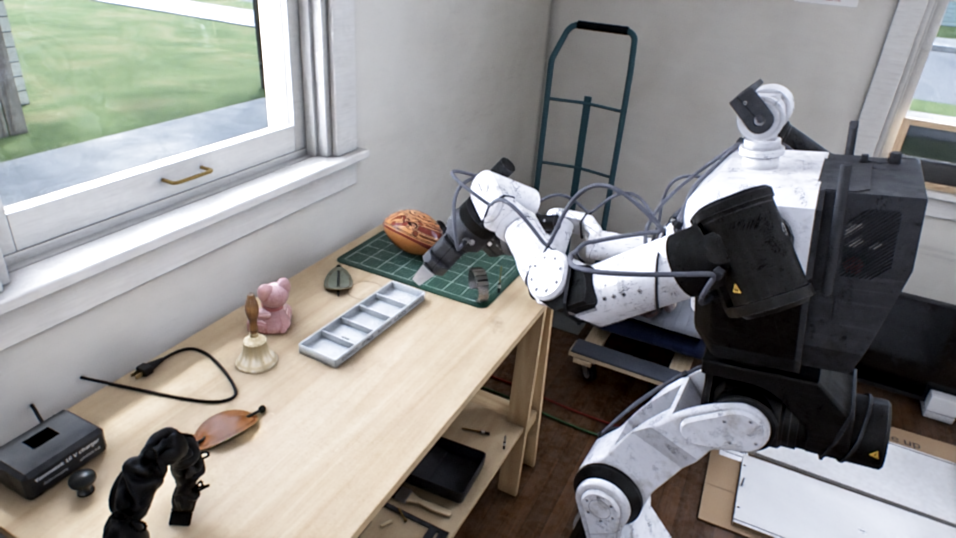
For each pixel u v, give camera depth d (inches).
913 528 77.35
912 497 81.82
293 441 43.67
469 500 64.38
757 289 29.92
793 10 96.05
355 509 38.98
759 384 40.73
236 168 59.52
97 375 49.06
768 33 98.67
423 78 80.24
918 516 79.08
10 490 38.51
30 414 45.00
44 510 37.42
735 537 75.49
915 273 102.04
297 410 46.43
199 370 49.69
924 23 89.59
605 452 50.37
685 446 44.49
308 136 66.65
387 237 72.61
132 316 50.52
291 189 60.80
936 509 80.30
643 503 49.73
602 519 49.82
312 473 41.27
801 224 33.49
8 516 36.89
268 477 40.73
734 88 103.81
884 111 95.06
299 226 66.06
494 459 69.60
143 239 48.09
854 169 36.28
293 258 66.54
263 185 59.23
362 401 47.77
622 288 34.30
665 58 106.86
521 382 72.49
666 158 113.12
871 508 79.72
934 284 101.40
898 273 33.20
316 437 44.15
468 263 68.31
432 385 49.99
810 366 38.22
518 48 104.05
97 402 45.76
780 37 98.15
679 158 112.08
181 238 52.16
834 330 35.88
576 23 102.28
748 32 99.86
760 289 29.85
